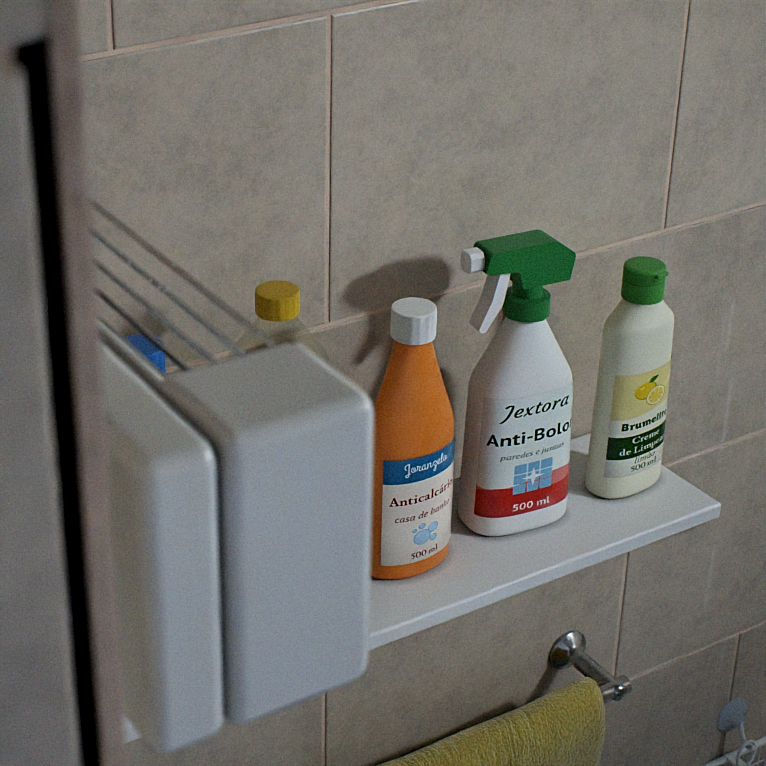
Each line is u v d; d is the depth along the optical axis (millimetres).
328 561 456
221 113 1152
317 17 1159
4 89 246
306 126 1191
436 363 1223
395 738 1517
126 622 447
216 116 1151
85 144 256
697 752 1771
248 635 452
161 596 431
